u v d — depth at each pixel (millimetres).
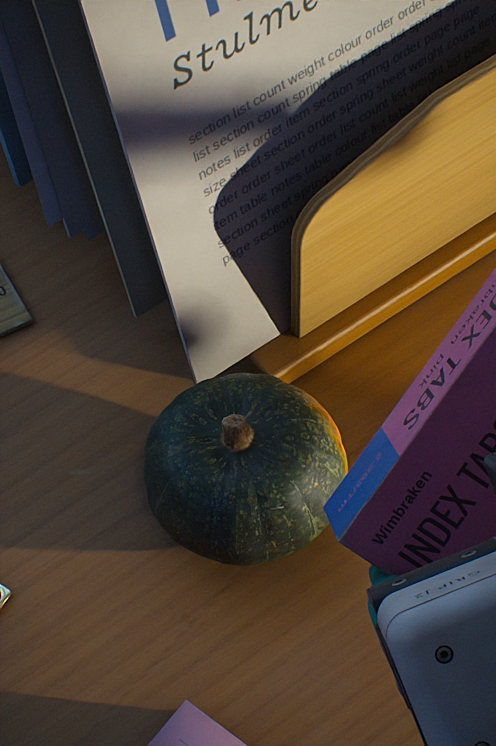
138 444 812
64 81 758
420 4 788
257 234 793
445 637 505
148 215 758
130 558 785
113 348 837
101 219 848
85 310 847
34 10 783
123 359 834
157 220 762
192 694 755
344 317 829
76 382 828
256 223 790
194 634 768
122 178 793
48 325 843
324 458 759
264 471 748
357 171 765
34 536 791
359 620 770
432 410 598
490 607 505
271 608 773
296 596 776
